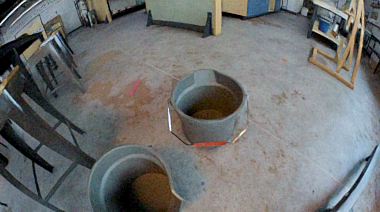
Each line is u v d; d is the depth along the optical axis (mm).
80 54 1882
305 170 553
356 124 652
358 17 444
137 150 455
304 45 1494
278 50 1326
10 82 166
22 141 368
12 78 185
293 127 718
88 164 495
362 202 307
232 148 679
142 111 872
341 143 594
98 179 395
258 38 1533
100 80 1174
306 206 440
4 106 141
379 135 519
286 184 531
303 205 448
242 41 1457
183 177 607
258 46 1374
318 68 1119
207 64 1155
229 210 499
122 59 1389
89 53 1783
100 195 378
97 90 1076
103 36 2330
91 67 1407
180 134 751
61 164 639
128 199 536
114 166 456
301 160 590
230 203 518
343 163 513
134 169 546
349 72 1122
